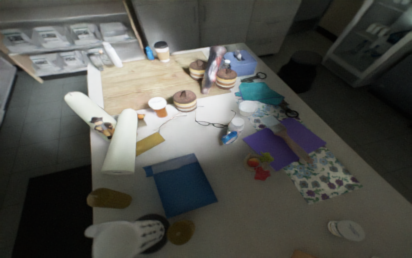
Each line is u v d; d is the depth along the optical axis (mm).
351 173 583
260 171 559
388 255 459
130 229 293
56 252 1151
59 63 2092
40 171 1473
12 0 1664
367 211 516
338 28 2604
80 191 1369
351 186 557
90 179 1425
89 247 1163
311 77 1913
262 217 503
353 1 2344
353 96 2034
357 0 2303
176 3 1522
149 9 1507
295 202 528
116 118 693
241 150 630
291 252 457
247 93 780
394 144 1660
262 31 2014
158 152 622
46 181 1414
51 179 1423
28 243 1180
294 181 565
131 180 562
